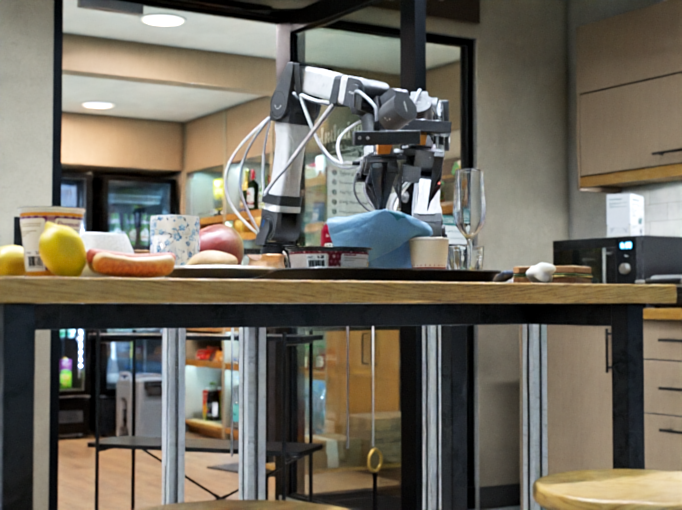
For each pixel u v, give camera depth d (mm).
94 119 8048
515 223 5354
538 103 5452
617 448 2003
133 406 4268
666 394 4215
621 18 4908
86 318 1757
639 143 4804
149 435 7791
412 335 3897
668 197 4977
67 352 8275
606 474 1767
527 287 1838
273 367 6440
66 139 7940
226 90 6183
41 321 1722
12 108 4166
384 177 2229
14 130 4167
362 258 1845
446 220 4973
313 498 4446
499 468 5255
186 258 1844
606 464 4466
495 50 5329
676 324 4182
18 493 1441
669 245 4660
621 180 4887
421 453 3874
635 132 4825
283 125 2482
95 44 5716
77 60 5665
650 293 1979
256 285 1589
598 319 2056
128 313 1792
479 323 2145
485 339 5239
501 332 5288
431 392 2970
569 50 5547
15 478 1440
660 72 4714
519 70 5399
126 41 5800
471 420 5220
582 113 5098
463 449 2420
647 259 4593
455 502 2405
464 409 2425
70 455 7053
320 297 1641
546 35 5493
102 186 8069
